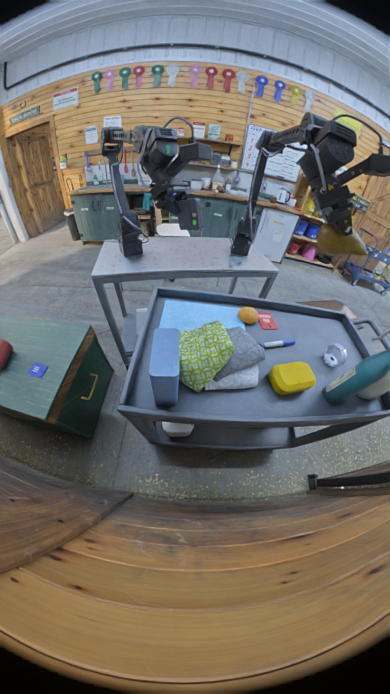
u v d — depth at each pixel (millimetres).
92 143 1862
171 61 970
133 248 788
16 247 2750
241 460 973
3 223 4213
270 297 2091
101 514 396
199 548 286
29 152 2036
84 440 968
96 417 1011
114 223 2412
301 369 436
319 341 577
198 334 462
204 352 412
